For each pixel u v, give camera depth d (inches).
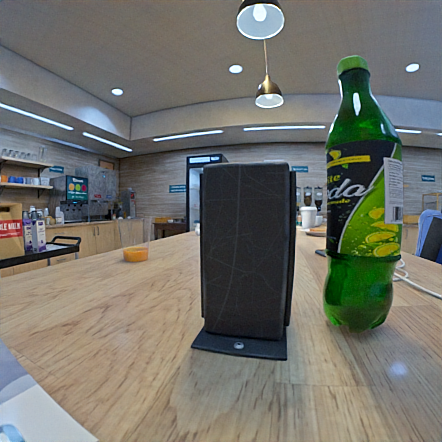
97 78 84.14
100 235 128.98
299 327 6.47
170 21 55.94
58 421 2.52
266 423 3.04
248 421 3.12
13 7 36.63
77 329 5.94
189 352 5.34
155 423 3.02
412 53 55.53
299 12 50.15
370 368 4.05
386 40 53.45
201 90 104.95
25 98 63.54
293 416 3.13
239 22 29.57
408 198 119.49
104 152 156.50
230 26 59.17
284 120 107.18
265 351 5.16
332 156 5.80
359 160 5.02
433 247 19.74
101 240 129.89
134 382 4.04
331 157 5.86
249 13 30.06
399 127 91.76
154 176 170.22
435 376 3.21
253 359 5.01
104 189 134.90
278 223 5.31
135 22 54.52
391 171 4.72
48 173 112.26
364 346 4.96
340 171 5.53
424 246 20.68
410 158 116.53
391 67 67.06
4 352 3.86
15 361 3.67
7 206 38.56
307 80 89.84
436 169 111.05
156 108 123.98
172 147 156.45
